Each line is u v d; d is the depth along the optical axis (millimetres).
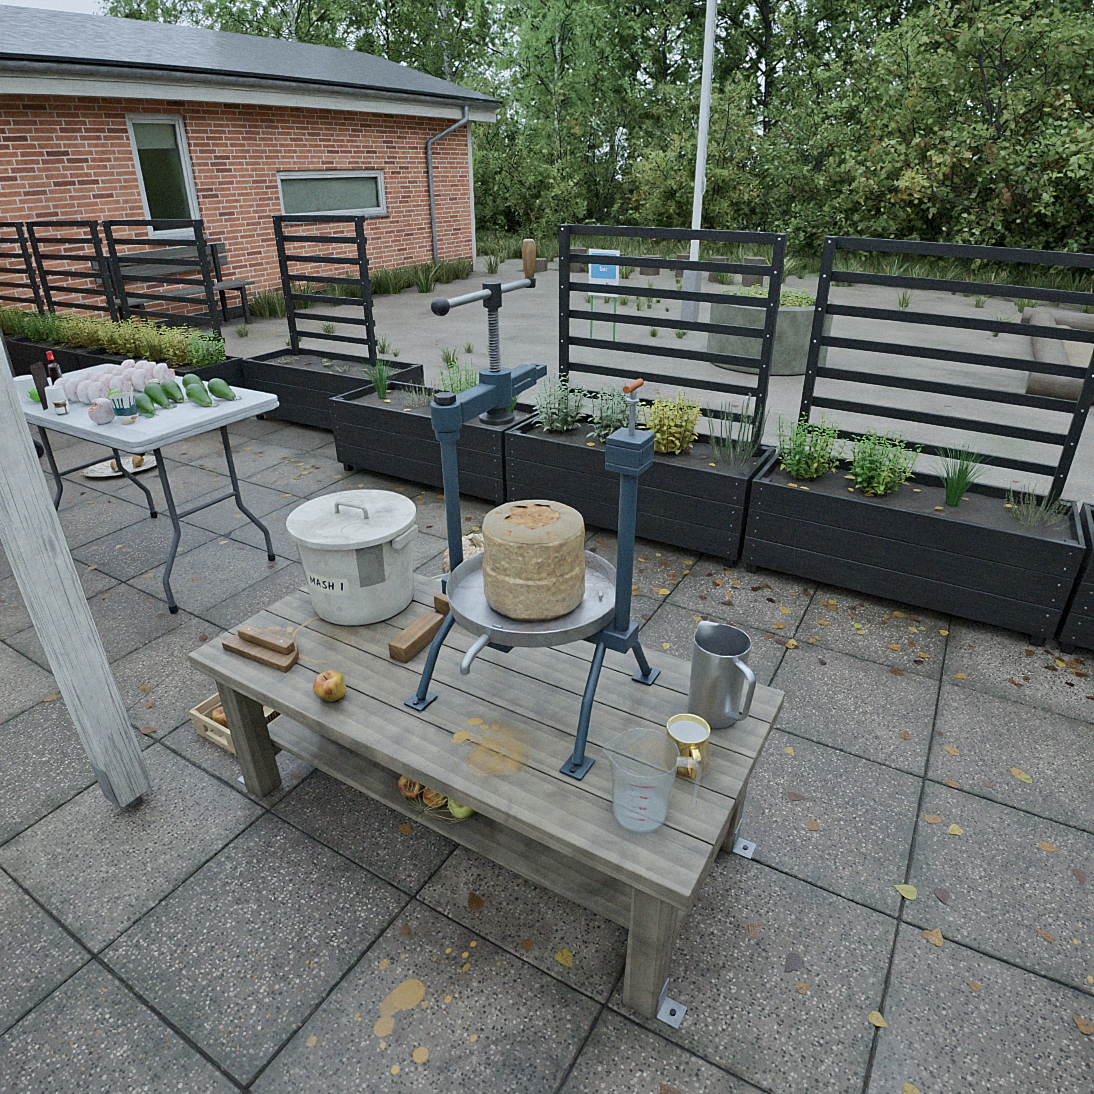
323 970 1484
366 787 1745
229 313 8451
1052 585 2373
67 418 2520
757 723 1499
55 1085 1257
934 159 9798
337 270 9723
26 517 1455
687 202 13625
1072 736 2084
